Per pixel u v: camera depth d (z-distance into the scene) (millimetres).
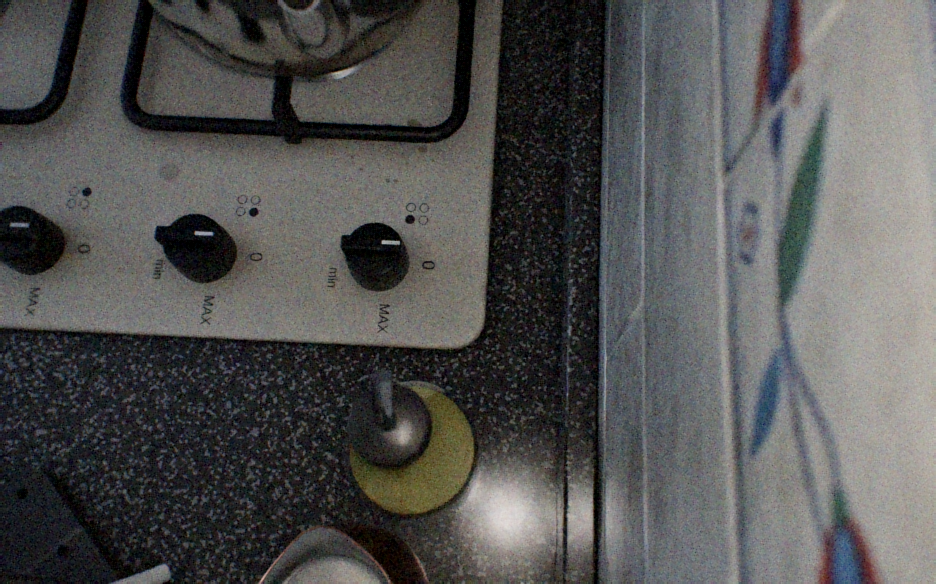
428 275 478
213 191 498
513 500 445
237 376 471
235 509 449
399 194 494
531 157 506
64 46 511
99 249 489
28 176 505
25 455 461
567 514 395
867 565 111
